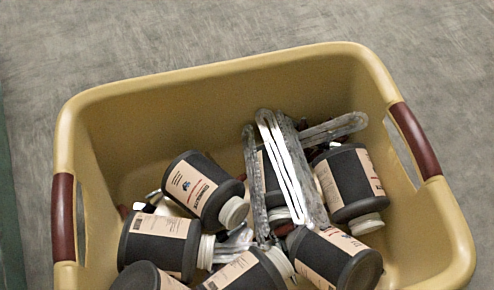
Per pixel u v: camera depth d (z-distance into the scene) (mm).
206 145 810
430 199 576
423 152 587
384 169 691
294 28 996
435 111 870
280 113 779
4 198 739
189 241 621
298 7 1030
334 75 733
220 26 1005
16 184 809
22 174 820
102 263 628
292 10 1025
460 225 541
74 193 586
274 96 748
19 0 1064
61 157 605
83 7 1046
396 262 707
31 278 720
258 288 614
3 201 731
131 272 601
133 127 728
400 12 1013
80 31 1006
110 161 752
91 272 579
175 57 959
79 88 921
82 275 548
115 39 991
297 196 683
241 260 641
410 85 904
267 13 1022
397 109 629
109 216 713
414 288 508
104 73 940
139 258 617
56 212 553
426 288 506
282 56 693
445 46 956
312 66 712
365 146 712
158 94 686
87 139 681
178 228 633
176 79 677
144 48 975
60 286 514
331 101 780
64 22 1022
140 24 1013
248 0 1046
